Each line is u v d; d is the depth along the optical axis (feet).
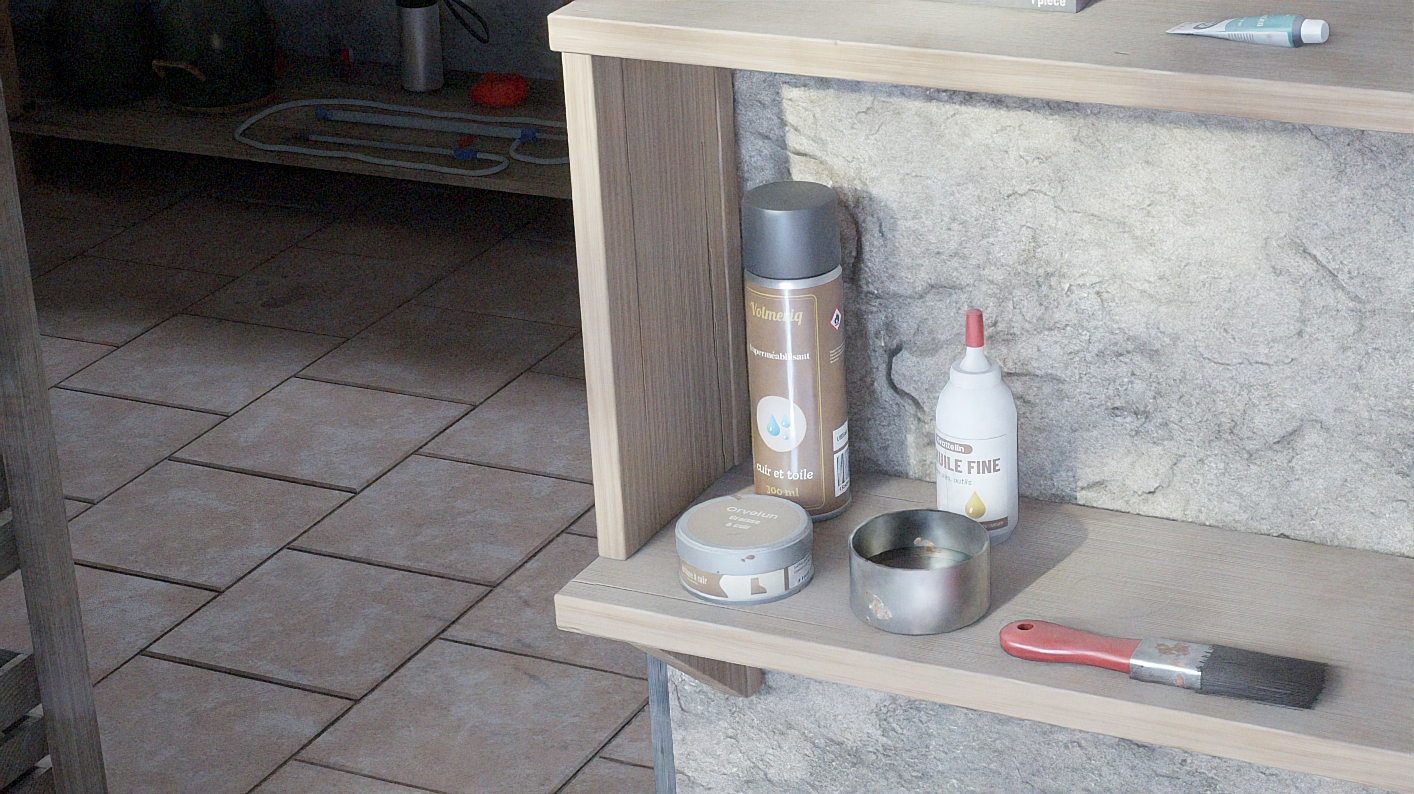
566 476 14.039
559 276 16.465
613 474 5.510
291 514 13.811
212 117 17.923
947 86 4.863
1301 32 4.727
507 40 18.510
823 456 5.638
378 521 13.688
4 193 9.758
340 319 16.044
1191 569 5.425
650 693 6.692
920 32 4.945
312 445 14.516
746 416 5.951
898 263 5.707
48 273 16.938
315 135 17.375
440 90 18.180
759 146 5.767
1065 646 5.098
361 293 16.383
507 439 14.461
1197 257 5.432
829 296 5.530
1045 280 5.589
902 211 5.662
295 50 19.258
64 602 10.328
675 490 5.719
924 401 5.777
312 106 18.019
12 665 10.448
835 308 5.554
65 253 17.229
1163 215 5.438
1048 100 5.456
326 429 14.687
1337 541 5.510
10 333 9.896
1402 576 5.355
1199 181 5.381
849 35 4.951
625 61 5.310
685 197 5.591
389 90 18.236
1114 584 5.386
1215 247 5.411
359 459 14.333
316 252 17.019
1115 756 5.892
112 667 12.524
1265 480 5.540
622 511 5.536
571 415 14.685
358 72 18.619
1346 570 5.388
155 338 15.929
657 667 6.656
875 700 6.099
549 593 12.931
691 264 5.651
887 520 5.400
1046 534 5.587
